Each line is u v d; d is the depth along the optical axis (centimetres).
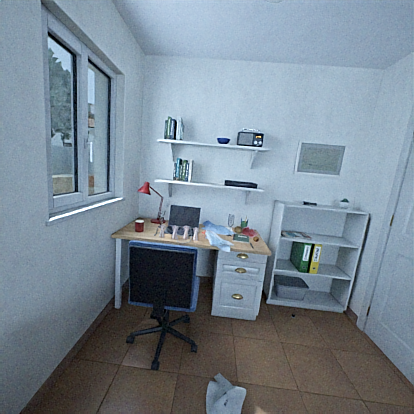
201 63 217.3
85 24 125.3
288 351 168.7
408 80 177.6
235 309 192.9
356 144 220.0
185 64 218.5
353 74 209.2
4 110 83.6
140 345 161.8
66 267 130.6
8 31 82.1
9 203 89.6
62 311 131.0
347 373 154.1
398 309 166.0
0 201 85.7
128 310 198.6
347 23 151.0
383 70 206.8
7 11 81.0
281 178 231.3
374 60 193.1
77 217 136.3
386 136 194.8
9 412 100.2
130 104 197.8
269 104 219.3
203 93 222.1
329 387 142.5
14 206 92.0
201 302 220.7
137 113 216.5
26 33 89.5
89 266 156.3
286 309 221.6
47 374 123.4
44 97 108.1
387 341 172.5
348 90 211.9
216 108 223.7
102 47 144.6
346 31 159.1
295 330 192.5
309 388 140.5
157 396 127.3
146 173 241.0
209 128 227.7
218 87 220.0
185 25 168.9
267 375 147.0
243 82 217.5
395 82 190.9
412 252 159.1
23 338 103.9
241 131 214.2
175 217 220.1
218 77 218.4
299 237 213.7
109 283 192.2
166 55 217.8
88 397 123.4
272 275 218.4
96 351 153.3
